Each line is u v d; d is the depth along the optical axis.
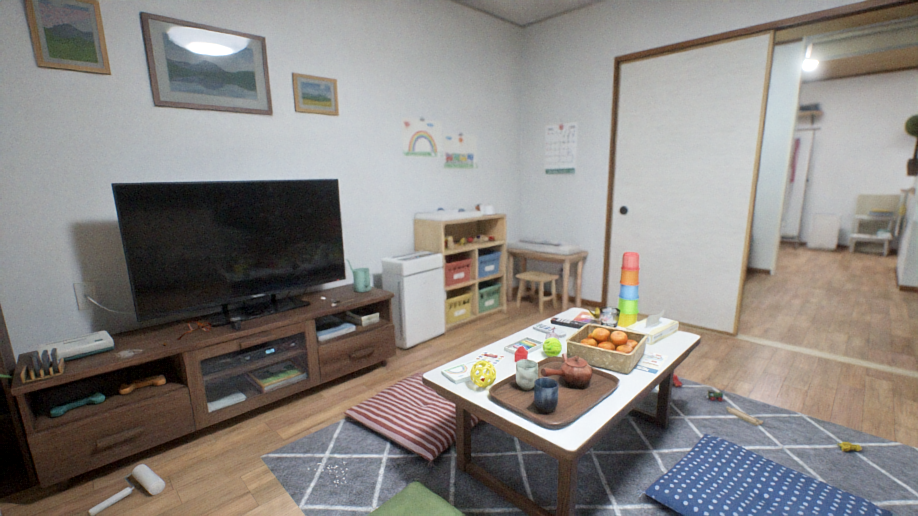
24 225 1.646
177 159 1.980
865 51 3.738
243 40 2.093
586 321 1.978
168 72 1.897
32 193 1.650
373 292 2.417
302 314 2.043
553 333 1.736
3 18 1.530
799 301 3.561
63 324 1.770
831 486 1.374
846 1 2.158
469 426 1.549
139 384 1.691
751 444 1.690
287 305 2.155
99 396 1.584
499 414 1.223
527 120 3.710
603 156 3.258
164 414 1.663
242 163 2.184
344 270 2.401
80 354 1.567
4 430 1.668
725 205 2.736
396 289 2.662
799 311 3.305
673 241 3.009
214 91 2.038
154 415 1.638
